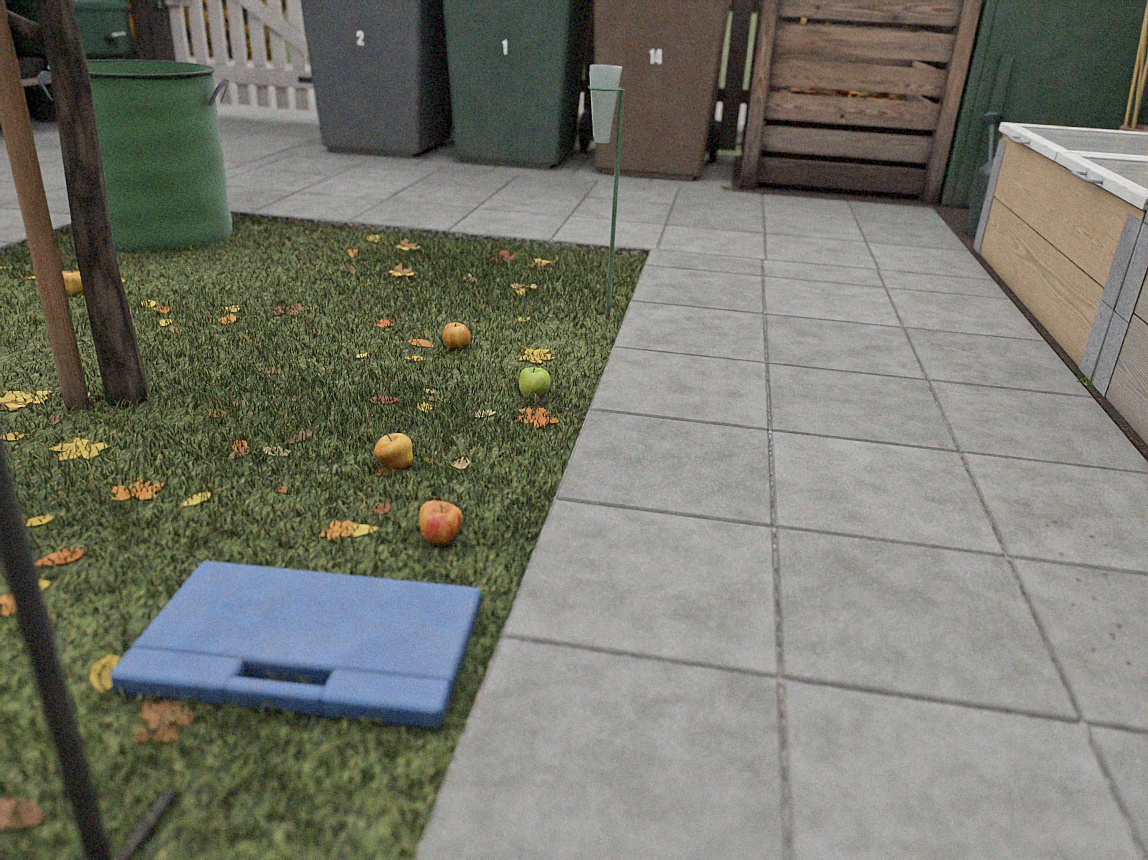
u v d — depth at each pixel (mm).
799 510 1482
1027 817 943
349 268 2647
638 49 3749
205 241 2789
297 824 919
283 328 2197
